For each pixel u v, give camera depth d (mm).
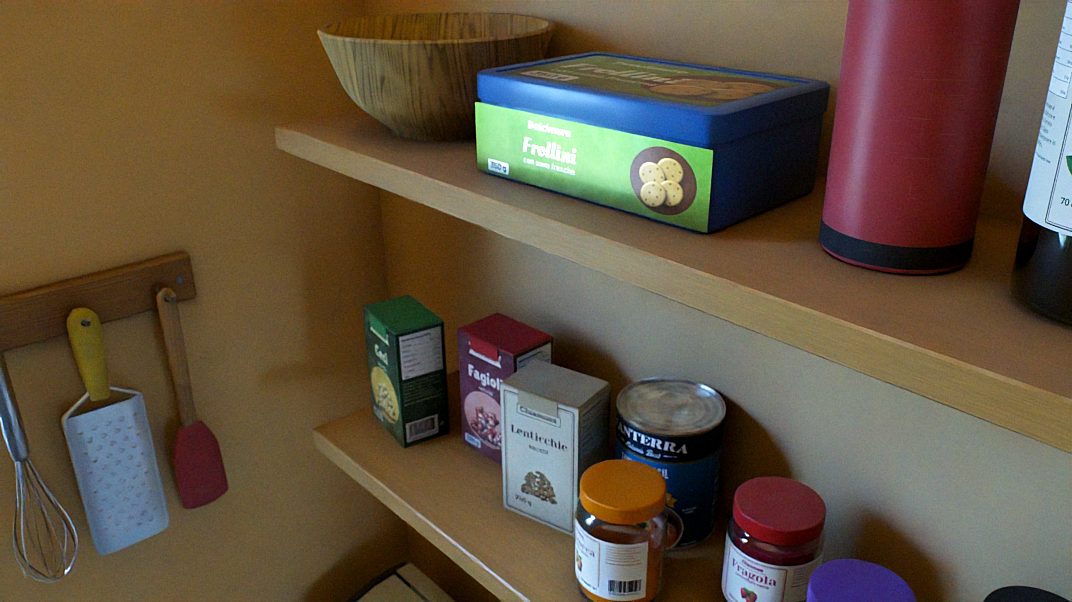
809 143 551
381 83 661
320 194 1011
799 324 416
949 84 405
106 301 871
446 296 1016
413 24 794
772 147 521
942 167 421
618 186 535
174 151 886
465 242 957
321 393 1095
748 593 629
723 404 721
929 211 430
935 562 627
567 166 561
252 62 912
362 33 766
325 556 1178
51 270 842
